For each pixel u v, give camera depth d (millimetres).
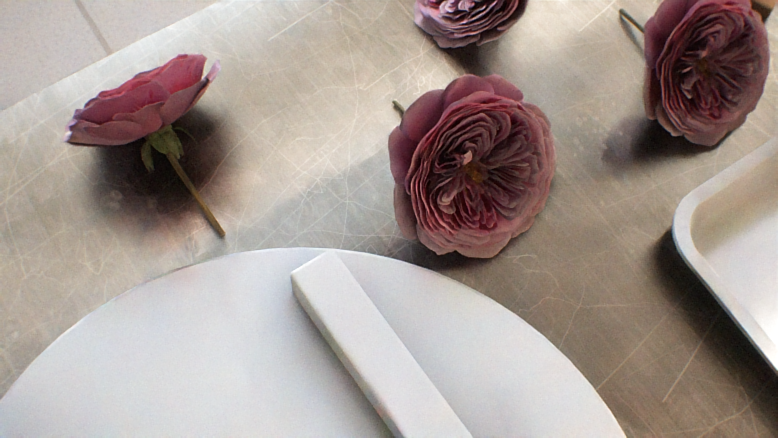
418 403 420
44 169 531
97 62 574
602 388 475
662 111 544
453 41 581
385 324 441
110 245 507
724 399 473
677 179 545
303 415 441
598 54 593
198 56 494
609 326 493
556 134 558
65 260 501
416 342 464
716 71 547
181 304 469
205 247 509
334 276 452
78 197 522
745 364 484
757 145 561
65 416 434
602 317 496
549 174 506
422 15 589
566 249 517
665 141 559
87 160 535
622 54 594
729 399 473
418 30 597
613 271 511
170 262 503
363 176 537
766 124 570
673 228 500
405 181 472
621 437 441
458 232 495
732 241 519
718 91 549
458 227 491
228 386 447
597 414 447
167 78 478
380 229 519
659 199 537
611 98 574
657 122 566
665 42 544
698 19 515
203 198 525
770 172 540
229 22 595
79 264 500
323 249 490
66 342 455
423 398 422
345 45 588
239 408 442
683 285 508
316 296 446
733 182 517
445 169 475
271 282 478
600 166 547
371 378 426
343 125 555
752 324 469
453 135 468
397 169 476
